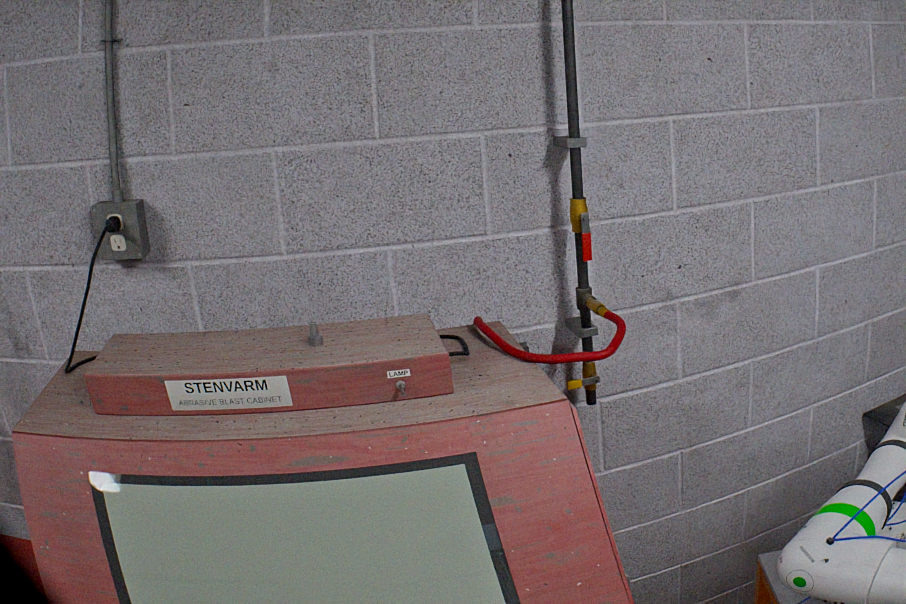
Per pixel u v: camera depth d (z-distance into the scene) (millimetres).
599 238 1420
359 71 1225
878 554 774
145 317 1052
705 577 1573
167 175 1078
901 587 716
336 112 1209
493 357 1101
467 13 1302
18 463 565
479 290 1323
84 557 538
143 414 757
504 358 1096
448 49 1290
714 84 1518
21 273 930
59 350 960
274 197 1165
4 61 917
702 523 1556
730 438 1574
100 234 968
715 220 1529
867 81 1703
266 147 1159
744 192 1557
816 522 900
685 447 1524
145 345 873
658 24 1462
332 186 1208
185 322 1087
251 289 1145
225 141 1125
